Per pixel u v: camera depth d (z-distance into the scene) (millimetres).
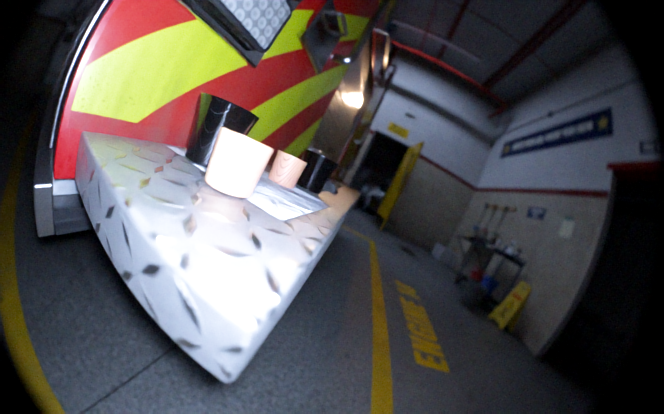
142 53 132
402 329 1010
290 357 580
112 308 347
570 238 1163
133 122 174
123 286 442
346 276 1419
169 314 74
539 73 1986
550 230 1576
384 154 9767
